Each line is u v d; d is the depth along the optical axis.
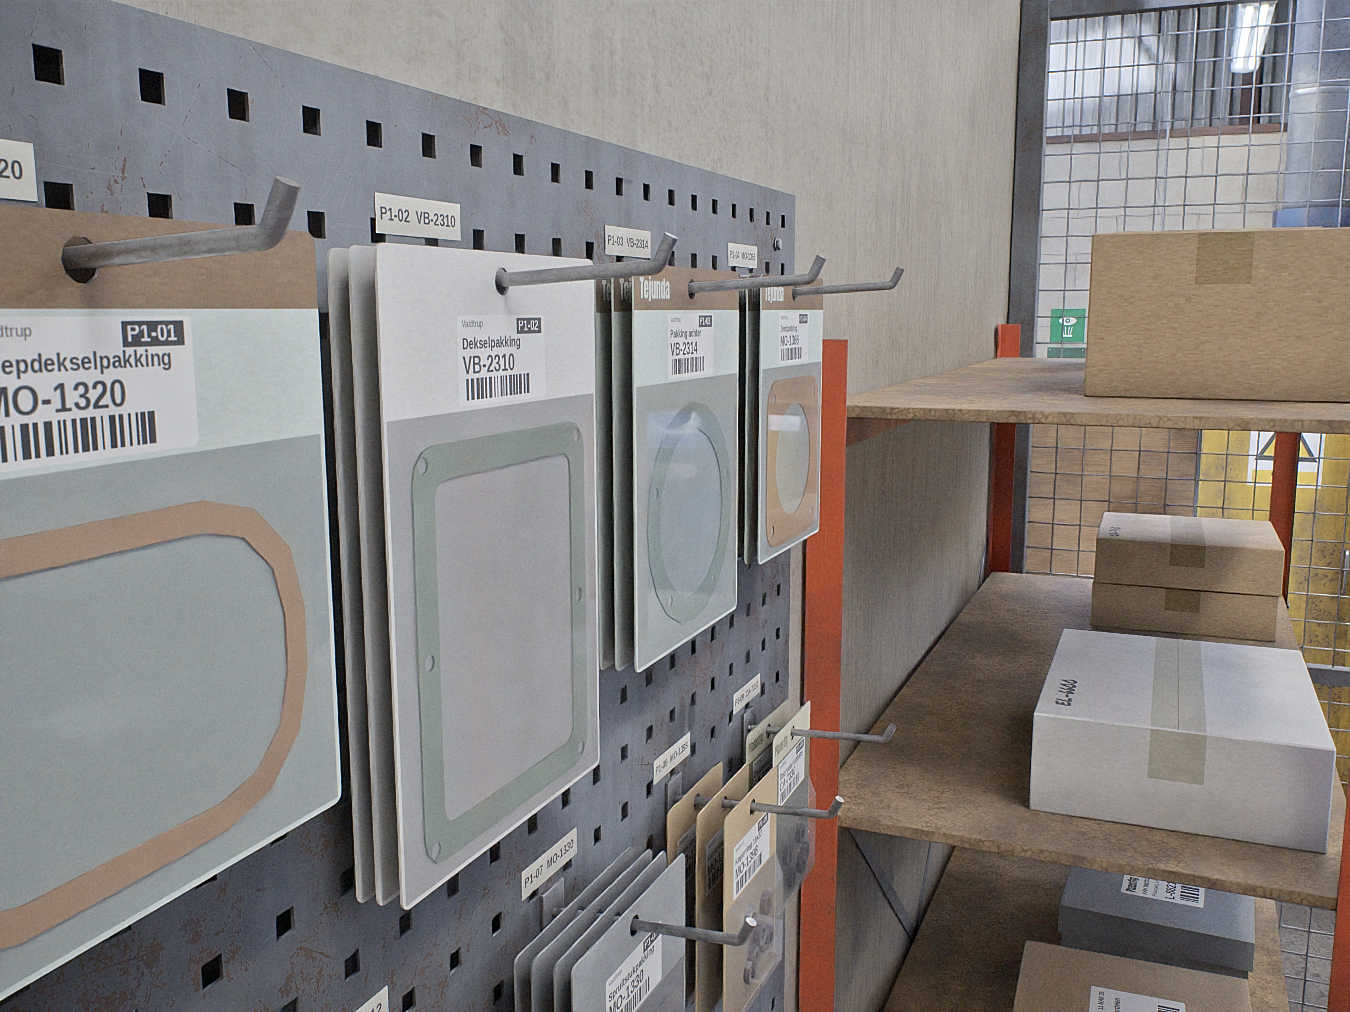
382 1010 0.526
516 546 0.529
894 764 1.303
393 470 0.443
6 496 0.286
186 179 0.397
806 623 1.152
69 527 0.301
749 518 0.844
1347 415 0.989
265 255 0.361
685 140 0.829
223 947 0.435
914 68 1.456
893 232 1.409
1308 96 6.284
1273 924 1.794
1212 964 1.494
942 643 1.775
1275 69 13.316
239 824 0.366
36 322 0.290
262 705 0.372
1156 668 1.310
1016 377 1.551
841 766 1.337
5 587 0.287
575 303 0.566
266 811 0.377
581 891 0.703
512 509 0.524
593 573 0.601
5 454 0.285
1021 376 1.573
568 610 0.578
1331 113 6.244
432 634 0.471
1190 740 1.115
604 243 0.679
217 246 0.280
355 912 0.505
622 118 0.737
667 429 0.672
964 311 1.876
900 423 1.428
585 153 0.652
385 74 0.523
